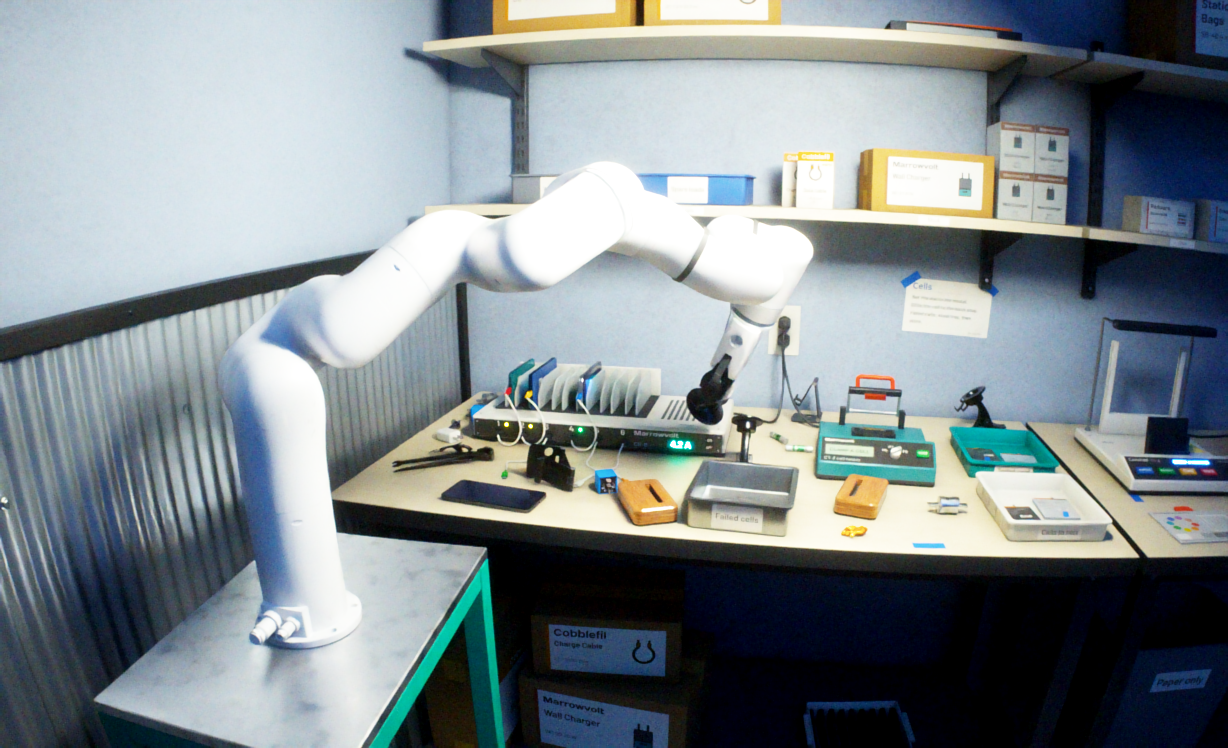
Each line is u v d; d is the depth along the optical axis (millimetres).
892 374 1661
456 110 1710
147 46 795
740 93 1577
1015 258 1540
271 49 1050
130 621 805
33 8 621
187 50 869
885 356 1654
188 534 927
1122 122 1408
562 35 1354
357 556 946
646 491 1173
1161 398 1533
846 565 1034
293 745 583
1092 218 1458
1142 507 1108
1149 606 1002
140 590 828
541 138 1688
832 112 1548
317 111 1200
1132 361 1531
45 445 685
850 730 1534
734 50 1444
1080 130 1437
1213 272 1434
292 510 712
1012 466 1255
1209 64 1112
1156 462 1185
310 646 734
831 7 1489
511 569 1987
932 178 1317
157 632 858
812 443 1476
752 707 1659
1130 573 948
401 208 1533
